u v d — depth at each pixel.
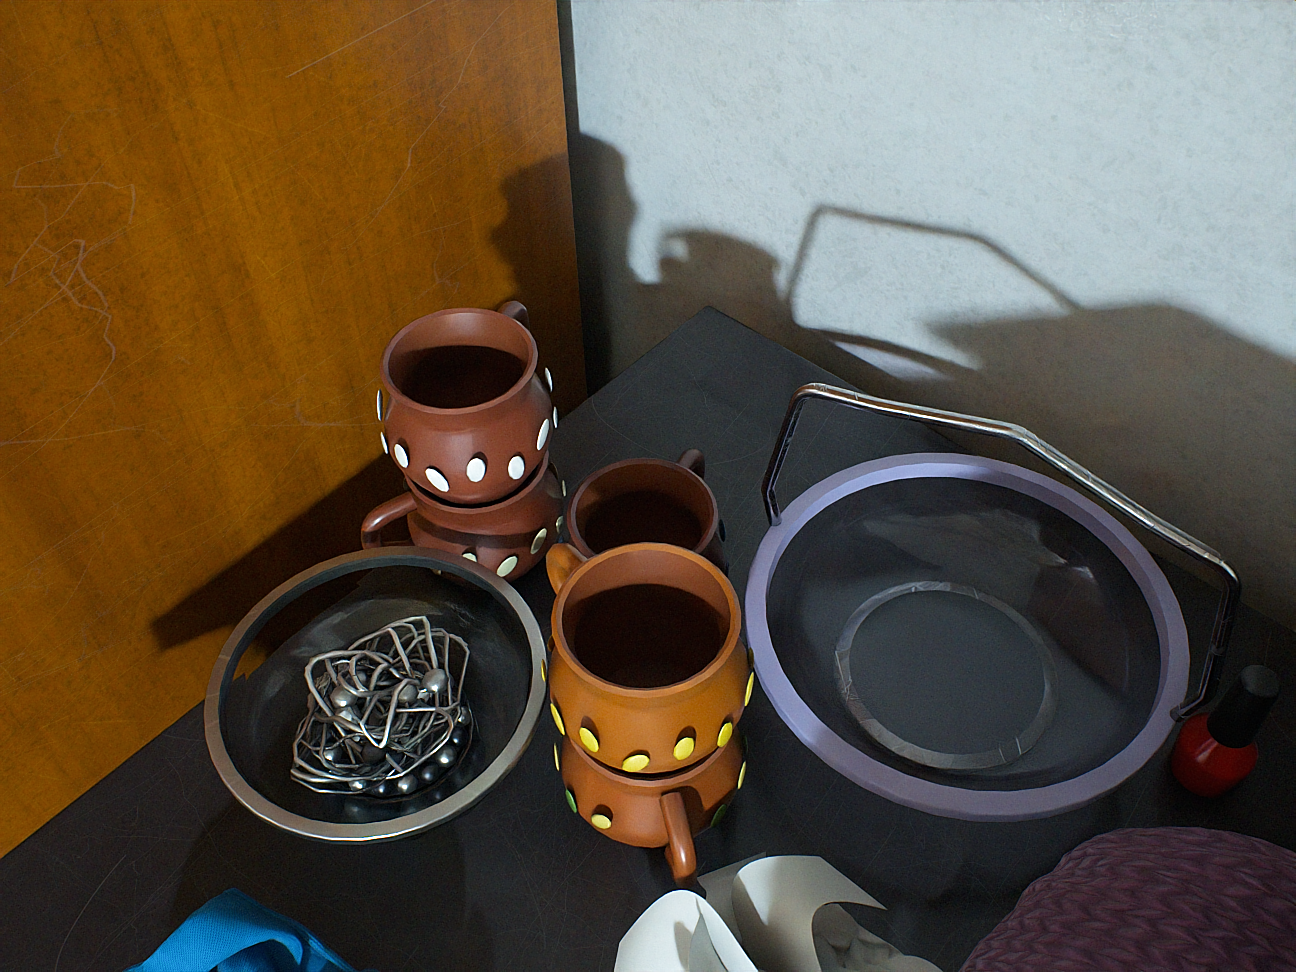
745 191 0.647
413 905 0.456
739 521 0.573
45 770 0.611
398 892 0.460
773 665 0.467
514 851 0.469
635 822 0.436
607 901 0.456
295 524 0.662
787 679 0.462
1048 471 0.617
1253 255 0.474
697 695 0.390
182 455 0.576
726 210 0.666
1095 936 0.319
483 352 0.509
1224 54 0.437
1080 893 0.338
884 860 0.464
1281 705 0.505
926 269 0.593
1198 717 0.475
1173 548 0.590
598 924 0.450
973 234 0.561
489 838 0.473
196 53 0.478
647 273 0.749
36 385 0.498
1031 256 0.546
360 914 0.455
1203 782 0.470
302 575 0.492
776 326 0.695
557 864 0.466
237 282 0.549
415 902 0.457
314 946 0.434
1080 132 0.494
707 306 0.673
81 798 0.487
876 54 0.539
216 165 0.510
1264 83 0.434
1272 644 0.524
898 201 0.580
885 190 0.581
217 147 0.506
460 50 0.581
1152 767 0.488
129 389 0.534
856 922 0.449
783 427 0.467
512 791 0.486
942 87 0.526
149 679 0.636
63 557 0.553
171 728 0.507
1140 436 0.564
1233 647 0.523
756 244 0.666
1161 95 0.462
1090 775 0.434
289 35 0.506
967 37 0.504
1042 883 0.356
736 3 0.576
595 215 0.750
